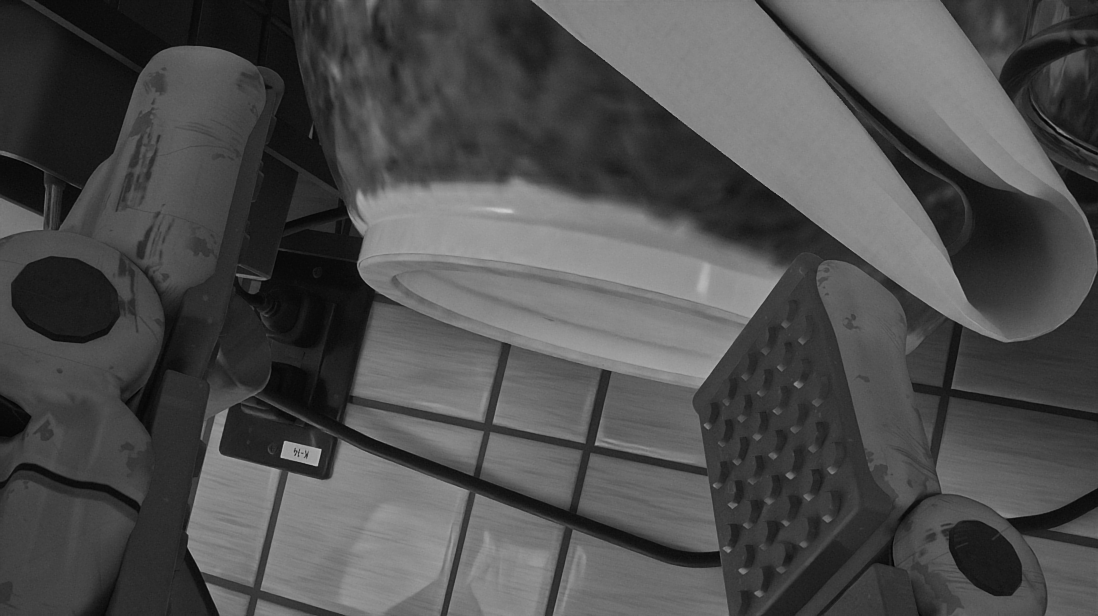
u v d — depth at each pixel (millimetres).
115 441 102
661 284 346
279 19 550
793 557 141
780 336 156
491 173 350
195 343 116
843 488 136
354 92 372
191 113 128
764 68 175
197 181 122
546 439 741
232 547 792
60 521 96
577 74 332
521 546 731
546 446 738
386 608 750
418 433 766
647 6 175
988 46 338
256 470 798
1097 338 650
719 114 177
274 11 568
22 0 420
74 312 106
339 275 800
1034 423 652
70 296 107
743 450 156
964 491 658
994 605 129
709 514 700
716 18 175
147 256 115
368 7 359
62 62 465
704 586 692
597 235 348
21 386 102
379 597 753
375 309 793
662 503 709
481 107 344
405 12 350
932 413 671
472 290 464
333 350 790
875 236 174
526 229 353
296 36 406
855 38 177
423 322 780
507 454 745
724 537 154
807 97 175
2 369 102
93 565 95
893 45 175
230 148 127
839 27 178
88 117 480
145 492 100
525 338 480
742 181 336
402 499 761
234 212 123
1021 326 176
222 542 795
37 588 92
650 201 340
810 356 149
